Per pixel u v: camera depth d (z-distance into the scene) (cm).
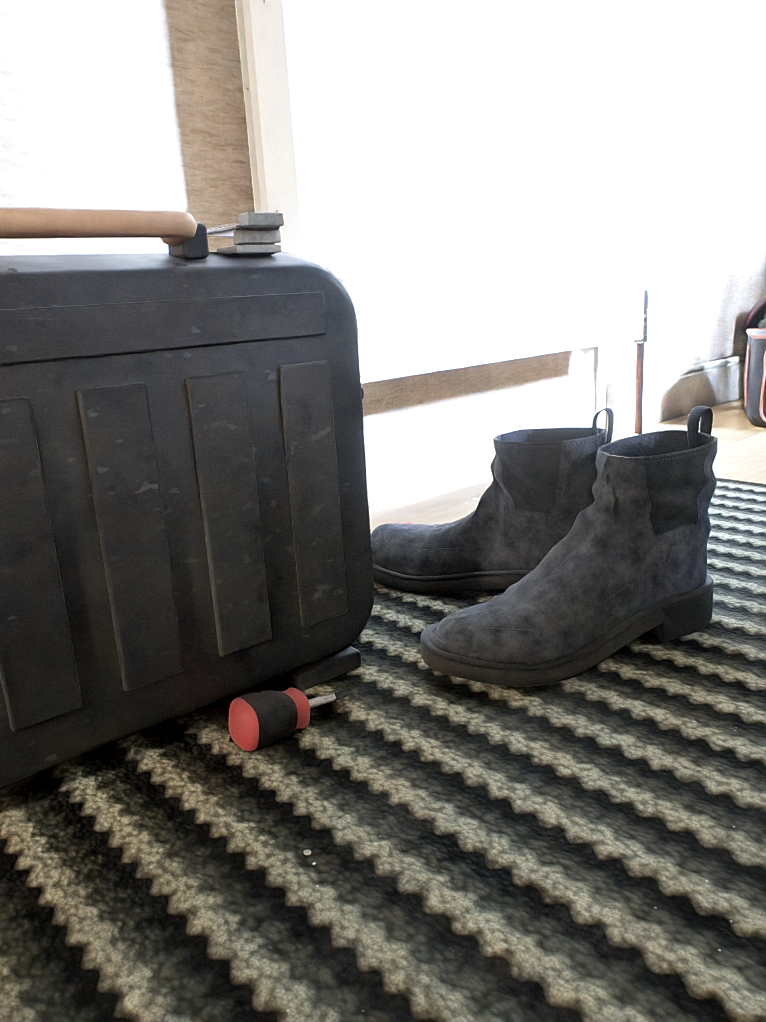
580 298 118.3
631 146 121.1
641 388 140.8
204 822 44.3
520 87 101.2
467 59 94.0
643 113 121.9
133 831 43.8
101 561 46.0
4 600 42.5
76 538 44.8
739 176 172.1
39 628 44.0
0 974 34.8
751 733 49.8
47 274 41.7
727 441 138.6
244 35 83.4
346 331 54.1
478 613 59.1
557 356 136.2
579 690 56.0
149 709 49.5
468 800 44.9
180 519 48.7
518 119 101.8
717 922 35.4
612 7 111.8
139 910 38.2
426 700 55.8
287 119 82.0
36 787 48.7
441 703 55.3
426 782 46.7
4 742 44.2
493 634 56.8
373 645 65.4
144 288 44.8
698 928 35.2
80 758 51.4
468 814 43.6
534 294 109.6
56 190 76.3
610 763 47.5
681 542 61.4
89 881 40.2
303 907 37.7
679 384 163.6
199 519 49.5
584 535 61.5
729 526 90.1
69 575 44.9
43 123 74.6
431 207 94.0
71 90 75.9
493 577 72.1
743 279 180.9
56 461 43.4
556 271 113.1
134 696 48.7
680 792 44.5
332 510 55.5
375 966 34.1
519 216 104.9
